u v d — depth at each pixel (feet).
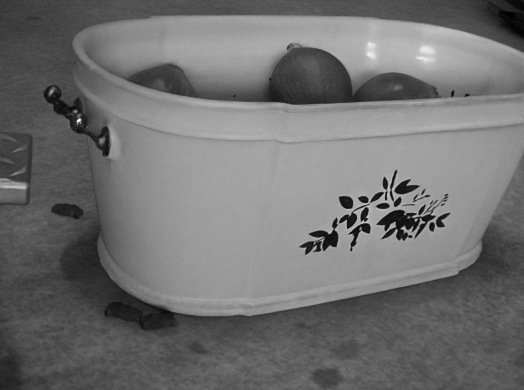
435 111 2.010
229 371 1.886
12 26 3.992
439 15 5.585
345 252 2.142
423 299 2.285
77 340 1.903
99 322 1.978
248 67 2.485
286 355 1.971
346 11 5.265
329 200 2.006
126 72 2.243
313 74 2.342
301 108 1.803
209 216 1.914
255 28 2.460
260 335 2.028
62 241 2.283
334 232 2.077
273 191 1.910
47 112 3.087
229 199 1.899
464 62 2.684
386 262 2.249
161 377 1.831
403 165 2.064
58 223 2.368
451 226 2.303
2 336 1.873
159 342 1.944
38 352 1.843
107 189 2.007
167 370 1.856
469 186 2.241
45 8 4.356
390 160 2.032
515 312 2.290
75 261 2.203
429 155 2.091
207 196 1.884
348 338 2.069
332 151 1.924
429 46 2.706
